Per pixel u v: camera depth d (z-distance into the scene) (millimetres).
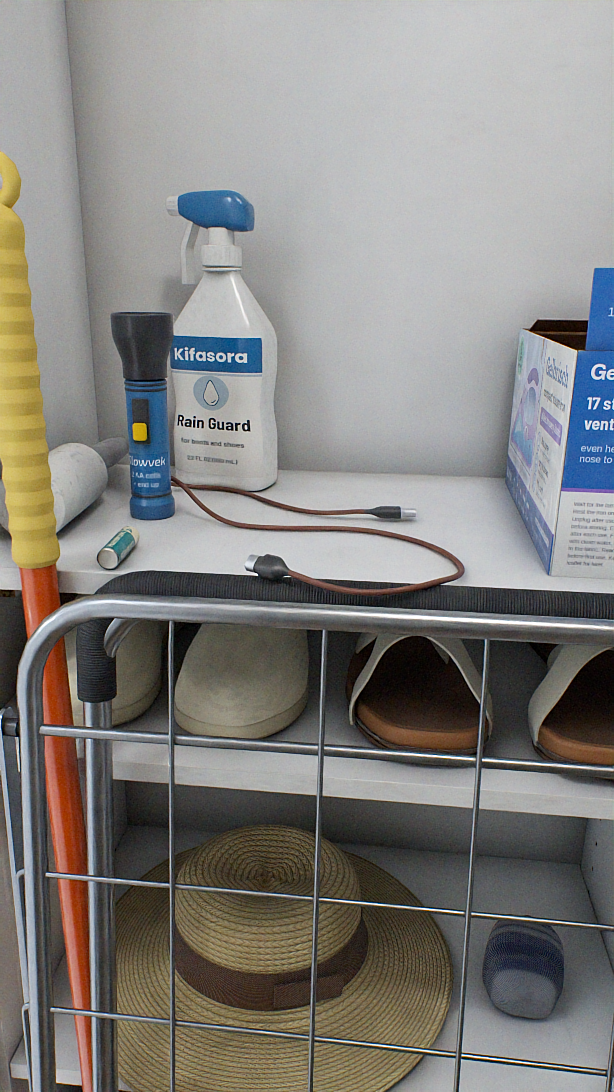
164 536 567
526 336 645
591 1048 668
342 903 438
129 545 517
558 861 882
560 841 874
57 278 673
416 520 612
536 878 857
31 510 464
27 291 439
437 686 603
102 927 521
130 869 864
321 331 727
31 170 617
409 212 686
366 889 823
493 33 636
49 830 709
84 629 480
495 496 684
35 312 634
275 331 732
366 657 642
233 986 669
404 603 454
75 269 709
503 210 677
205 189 699
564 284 690
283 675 577
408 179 678
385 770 533
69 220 692
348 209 691
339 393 743
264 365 657
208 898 683
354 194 686
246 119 677
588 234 675
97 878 453
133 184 705
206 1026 463
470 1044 670
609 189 662
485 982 716
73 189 698
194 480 700
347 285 711
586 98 643
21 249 433
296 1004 666
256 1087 618
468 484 724
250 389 659
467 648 714
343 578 489
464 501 667
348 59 654
